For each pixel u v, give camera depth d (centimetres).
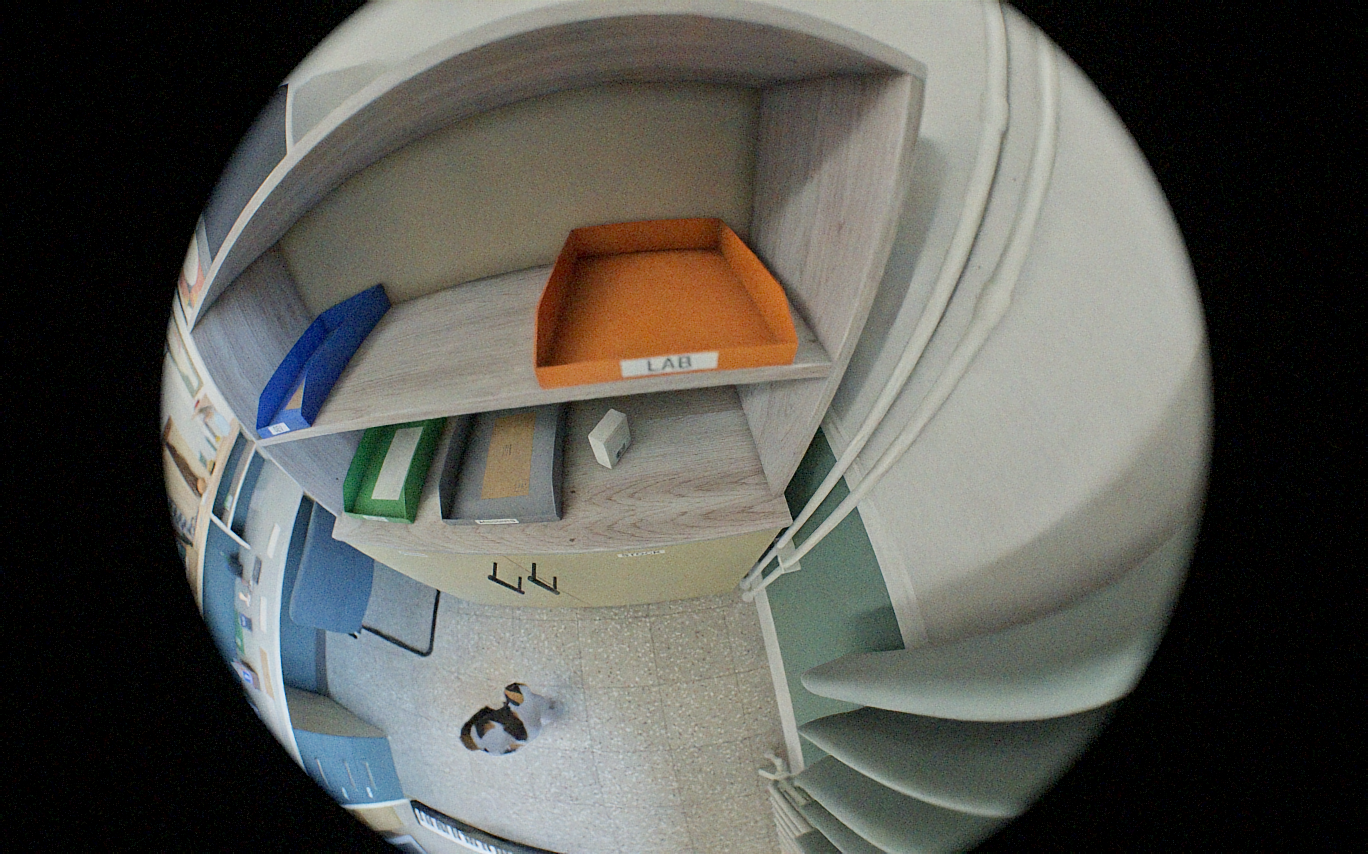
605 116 33.7
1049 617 8.8
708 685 95.3
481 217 41.5
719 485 60.5
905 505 38.4
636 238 50.5
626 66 20.5
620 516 55.9
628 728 81.7
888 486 42.5
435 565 58.8
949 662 14.4
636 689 93.5
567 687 91.3
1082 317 11.1
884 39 15.2
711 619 114.0
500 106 27.6
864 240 24.1
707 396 75.5
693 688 94.5
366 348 37.6
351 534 45.5
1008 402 21.2
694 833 44.9
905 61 9.2
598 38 11.3
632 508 57.1
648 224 48.8
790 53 13.9
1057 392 15.1
